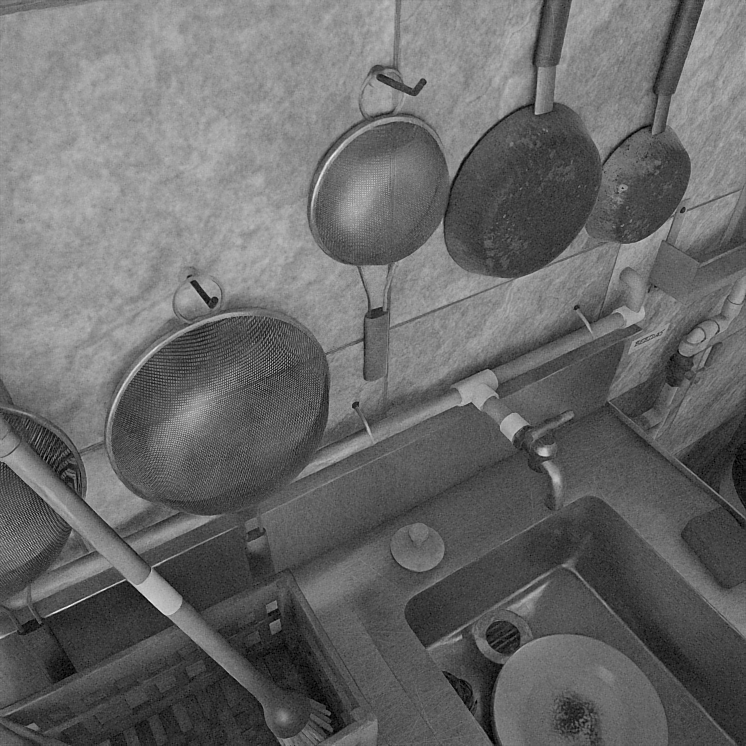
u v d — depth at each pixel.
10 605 0.613
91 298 0.516
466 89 0.588
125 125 0.452
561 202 0.675
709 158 0.864
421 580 0.876
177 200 0.506
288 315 0.637
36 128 0.422
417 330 0.753
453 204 0.650
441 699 0.767
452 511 0.953
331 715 0.748
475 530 0.931
